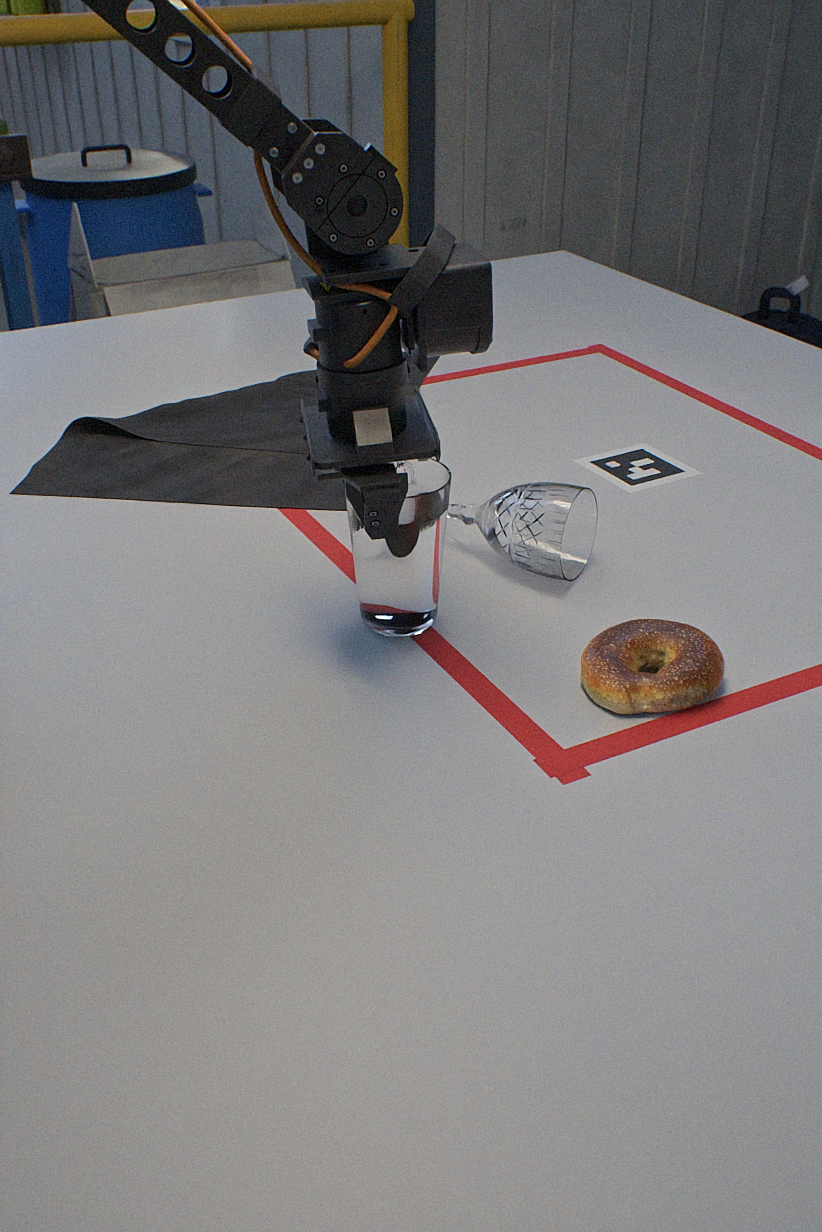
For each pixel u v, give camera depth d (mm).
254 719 840
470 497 1149
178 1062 592
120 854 722
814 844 725
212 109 730
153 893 693
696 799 762
